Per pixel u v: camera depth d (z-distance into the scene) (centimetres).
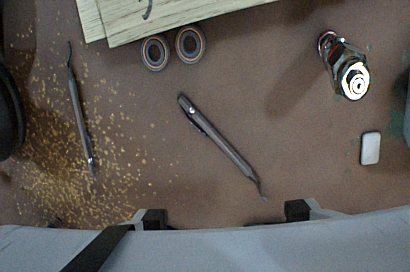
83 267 5.6
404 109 26.0
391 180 29.3
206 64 29.1
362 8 23.7
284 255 6.8
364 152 28.2
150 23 22.8
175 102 31.4
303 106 28.6
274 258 6.8
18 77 34.8
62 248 7.9
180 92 30.9
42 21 30.9
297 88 28.0
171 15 22.3
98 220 41.3
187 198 36.1
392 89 25.7
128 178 36.8
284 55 27.1
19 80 34.9
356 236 7.0
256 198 33.9
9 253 7.5
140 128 33.6
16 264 6.9
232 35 27.5
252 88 29.0
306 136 29.7
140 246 8.0
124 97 32.5
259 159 31.9
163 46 28.9
